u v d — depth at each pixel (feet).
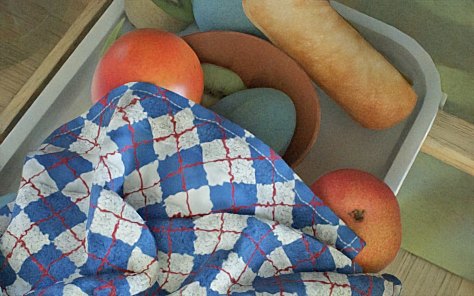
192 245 2.144
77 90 2.745
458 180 3.638
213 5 2.726
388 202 2.298
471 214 3.741
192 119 2.260
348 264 2.224
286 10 2.538
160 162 2.227
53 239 2.147
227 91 2.588
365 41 2.619
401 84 2.628
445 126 2.824
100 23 2.800
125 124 2.221
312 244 2.190
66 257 2.116
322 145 2.722
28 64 2.853
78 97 2.739
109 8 2.829
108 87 2.325
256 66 2.693
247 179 2.193
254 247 2.138
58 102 2.690
